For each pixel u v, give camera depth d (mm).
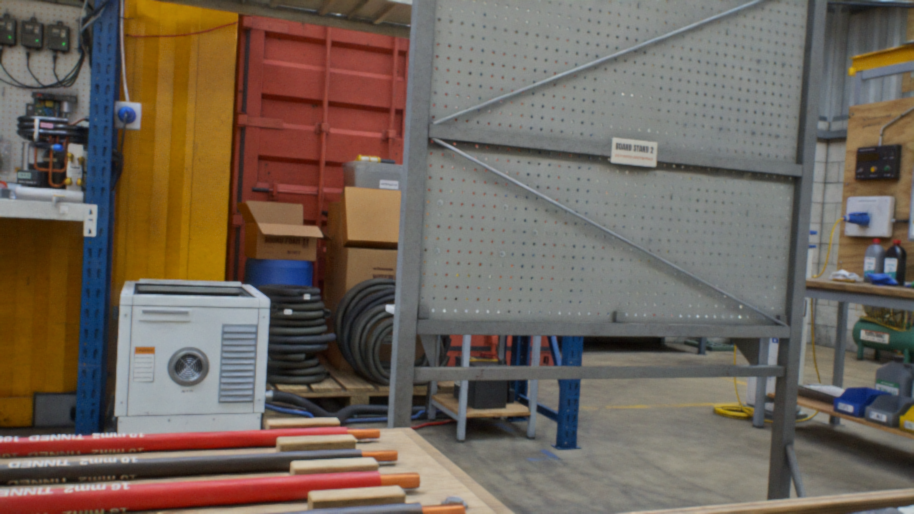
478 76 1706
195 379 2969
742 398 5290
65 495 234
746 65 1956
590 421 4358
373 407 4145
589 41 1797
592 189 1820
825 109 8807
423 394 4310
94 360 3006
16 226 3530
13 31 3339
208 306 2986
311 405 3663
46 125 2947
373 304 4429
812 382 6111
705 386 5656
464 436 3765
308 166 5335
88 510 236
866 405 3924
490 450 3657
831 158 8521
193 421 2988
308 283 4749
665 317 1910
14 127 3399
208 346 2994
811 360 7347
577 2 1781
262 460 285
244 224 5166
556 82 1773
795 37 2006
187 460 277
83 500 235
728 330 1955
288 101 5264
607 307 1851
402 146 5524
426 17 1636
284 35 5213
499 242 1744
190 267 3769
